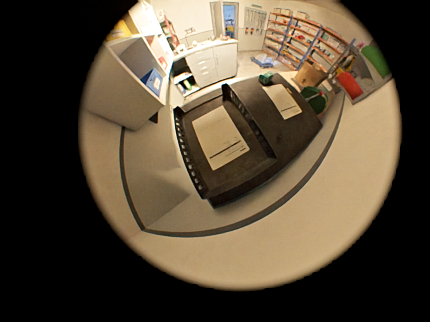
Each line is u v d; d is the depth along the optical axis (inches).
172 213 7.03
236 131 10.93
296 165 8.83
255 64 83.57
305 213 2.25
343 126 5.83
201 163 9.38
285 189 5.96
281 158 10.08
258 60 75.33
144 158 9.85
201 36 52.10
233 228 3.55
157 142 16.52
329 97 22.02
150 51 6.16
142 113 8.64
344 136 4.60
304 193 3.89
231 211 6.23
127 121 6.41
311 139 11.27
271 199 5.70
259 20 48.42
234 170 9.32
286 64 87.29
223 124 11.19
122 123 5.47
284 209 3.66
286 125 11.82
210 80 58.32
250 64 82.80
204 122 11.20
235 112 12.03
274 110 12.66
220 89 13.83
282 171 9.58
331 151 5.21
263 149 10.25
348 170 1.97
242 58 89.22
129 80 3.29
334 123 8.88
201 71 46.32
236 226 3.73
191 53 30.14
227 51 40.82
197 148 10.02
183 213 7.18
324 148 6.78
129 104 5.30
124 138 5.84
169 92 33.95
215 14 29.41
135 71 6.51
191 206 9.73
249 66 80.62
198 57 35.41
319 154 6.77
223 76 61.34
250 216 4.55
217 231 3.39
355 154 2.06
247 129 11.19
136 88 4.99
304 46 52.12
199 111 11.94
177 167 20.61
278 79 15.93
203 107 12.21
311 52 50.32
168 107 29.63
